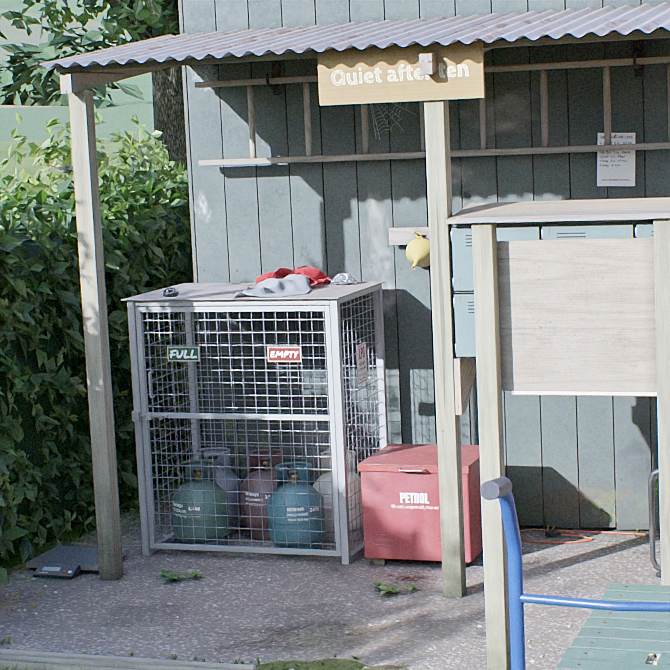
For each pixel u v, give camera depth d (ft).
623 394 19.375
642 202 19.703
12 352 22.940
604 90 22.013
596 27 19.536
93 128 21.185
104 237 25.101
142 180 27.370
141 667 17.765
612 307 16.044
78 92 21.000
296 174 23.886
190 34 24.121
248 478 22.368
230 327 24.127
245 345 22.128
